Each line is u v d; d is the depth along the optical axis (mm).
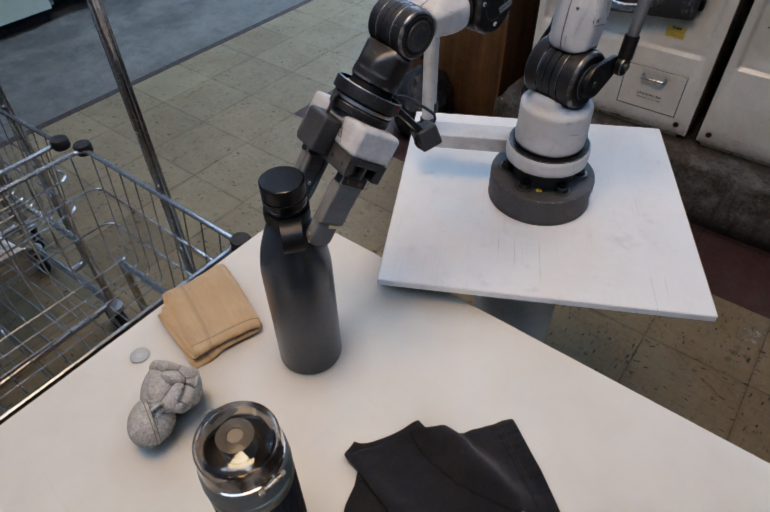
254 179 2446
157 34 3486
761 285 1973
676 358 1768
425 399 707
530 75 779
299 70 3130
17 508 621
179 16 3671
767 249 2082
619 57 754
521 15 2446
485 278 799
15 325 1905
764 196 1982
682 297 769
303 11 3693
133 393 720
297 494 477
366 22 3557
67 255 2137
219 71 3137
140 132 1151
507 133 895
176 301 803
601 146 1019
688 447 657
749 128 2009
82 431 684
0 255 1402
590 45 732
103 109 2875
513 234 861
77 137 2699
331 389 719
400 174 2453
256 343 771
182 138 2678
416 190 940
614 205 905
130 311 1939
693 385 1700
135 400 713
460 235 862
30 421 695
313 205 2317
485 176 963
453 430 656
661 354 1780
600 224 874
